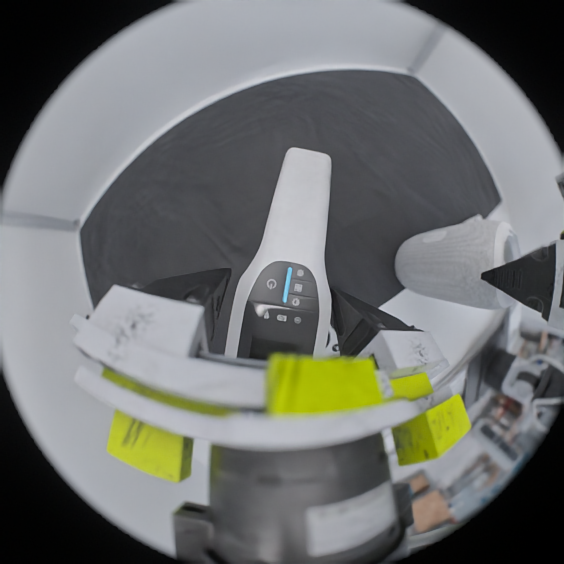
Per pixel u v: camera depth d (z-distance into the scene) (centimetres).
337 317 11.6
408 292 24.1
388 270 23.8
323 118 22.2
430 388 5.7
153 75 9.1
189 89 16.9
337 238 23.4
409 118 21.5
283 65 19.1
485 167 21.4
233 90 21.6
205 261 23.9
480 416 115.0
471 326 24.4
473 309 24.2
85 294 24.3
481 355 21.1
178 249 23.9
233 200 23.3
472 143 21.0
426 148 22.1
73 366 14.0
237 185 23.2
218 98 21.8
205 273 9.6
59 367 10.3
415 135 21.9
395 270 23.8
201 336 5.9
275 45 12.8
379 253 23.7
